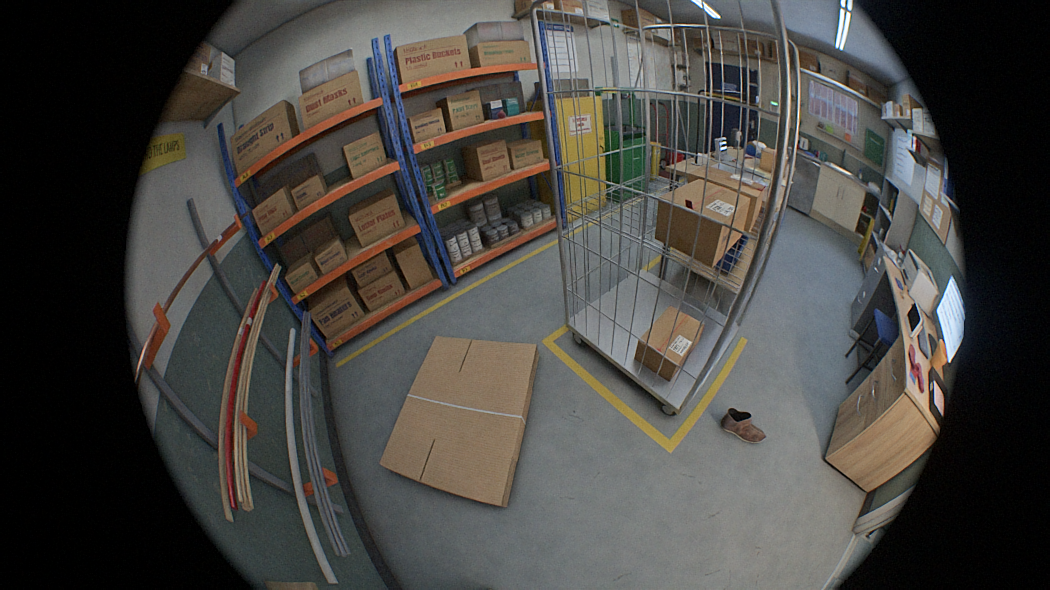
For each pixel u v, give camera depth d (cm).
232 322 62.0
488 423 117.0
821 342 120.2
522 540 79.1
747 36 199.5
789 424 90.9
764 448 87.5
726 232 66.3
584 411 127.6
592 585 58.2
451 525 84.1
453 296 209.3
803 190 245.2
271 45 52.2
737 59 245.4
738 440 96.4
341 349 174.5
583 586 58.4
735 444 95.4
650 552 66.4
